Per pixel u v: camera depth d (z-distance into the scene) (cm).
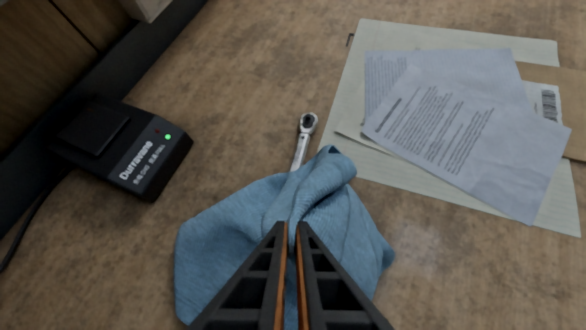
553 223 25.9
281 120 35.0
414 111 33.1
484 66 35.0
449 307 23.7
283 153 32.6
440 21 40.4
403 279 25.1
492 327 22.7
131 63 39.3
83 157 29.1
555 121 30.4
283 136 33.8
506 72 34.2
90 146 28.9
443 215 27.3
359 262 16.9
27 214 32.4
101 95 33.3
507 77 33.9
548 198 26.9
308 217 12.7
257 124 35.1
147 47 40.9
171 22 43.4
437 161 29.9
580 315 22.5
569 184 27.4
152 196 30.3
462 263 25.2
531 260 24.7
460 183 28.5
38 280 28.6
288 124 34.5
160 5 37.8
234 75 39.6
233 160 32.9
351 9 43.8
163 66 42.1
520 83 33.3
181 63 42.0
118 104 32.2
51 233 30.9
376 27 41.0
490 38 37.4
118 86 38.6
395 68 36.8
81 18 32.7
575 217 25.9
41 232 31.1
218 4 48.3
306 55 40.0
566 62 34.5
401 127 32.3
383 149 31.3
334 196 16.2
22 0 27.3
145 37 40.0
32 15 28.4
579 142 29.1
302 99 36.2
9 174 30.0
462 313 23.4
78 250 29.7
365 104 34.5
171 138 31.1
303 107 35.6
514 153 29.2
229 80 39.3
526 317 22.8
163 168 30.4
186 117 36.9
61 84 33.2
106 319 26.1
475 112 32.0
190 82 39.9
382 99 34.6
